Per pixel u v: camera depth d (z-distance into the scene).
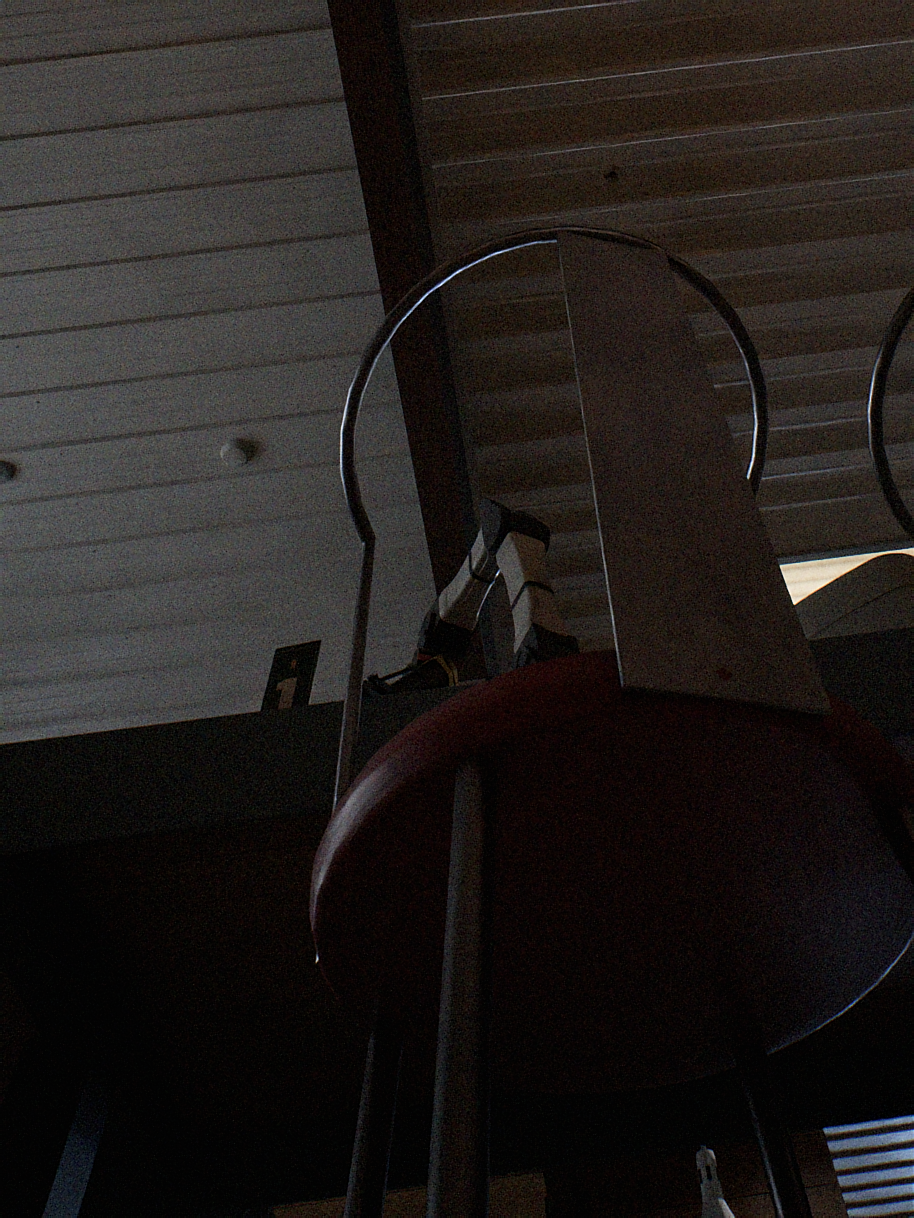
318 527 3.416
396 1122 0.958
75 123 2.765
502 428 3.295
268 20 2.682
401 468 3.335
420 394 2.638
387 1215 5.107
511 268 3.047
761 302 3.152
